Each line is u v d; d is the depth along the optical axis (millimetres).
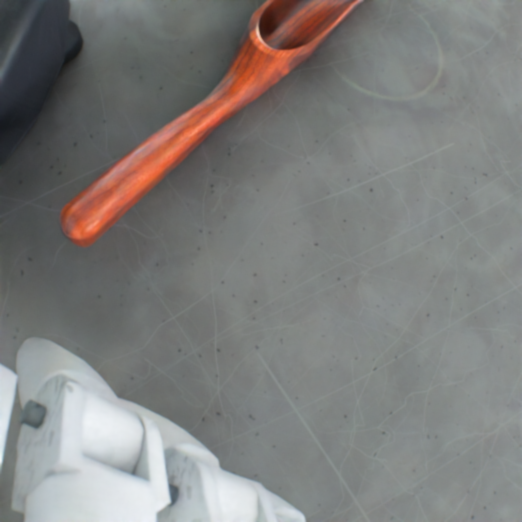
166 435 64
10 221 131
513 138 160
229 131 145
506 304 148
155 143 117
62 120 138
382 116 153
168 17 149
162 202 138
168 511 51
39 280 130
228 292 137
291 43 151
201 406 131
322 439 133
